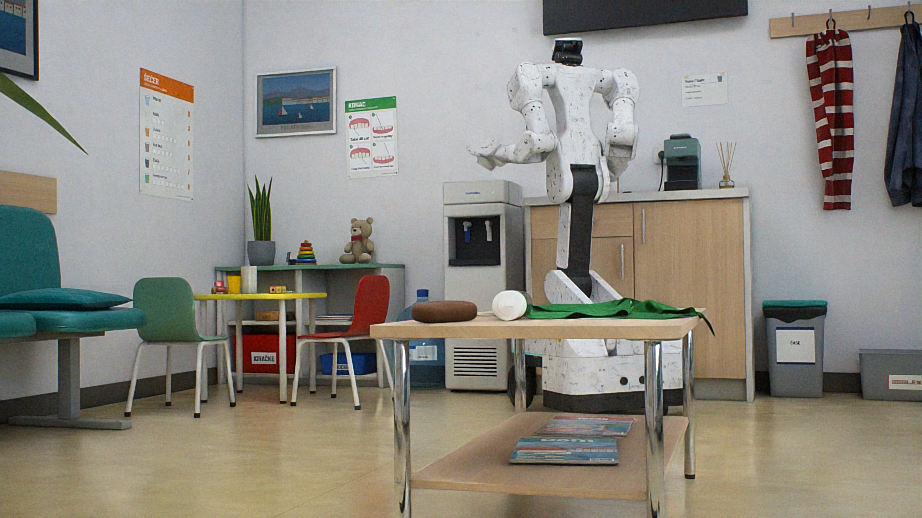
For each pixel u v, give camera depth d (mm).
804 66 4234
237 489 2327
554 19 4535
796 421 3327
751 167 4302
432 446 2909
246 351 4851
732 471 2469
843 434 3035
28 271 3499
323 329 4943
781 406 3727
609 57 4521
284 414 3681
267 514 2068
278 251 5090
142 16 4352
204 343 3726
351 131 4956
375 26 4923
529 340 3593
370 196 4918
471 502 2156
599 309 1941
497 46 4705
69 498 2251
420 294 4574
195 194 4724
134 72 4289
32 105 221
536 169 4631
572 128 3726
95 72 4042
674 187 4008
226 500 2208
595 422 2259
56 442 3078
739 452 2741
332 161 4993
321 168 5013
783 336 4011
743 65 4320
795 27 4231
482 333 1575
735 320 3872
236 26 5116
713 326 3900
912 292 4078
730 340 3877
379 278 3974
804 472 2444
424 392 4371
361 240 4740
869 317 4132
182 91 4632
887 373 3855
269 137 5119
